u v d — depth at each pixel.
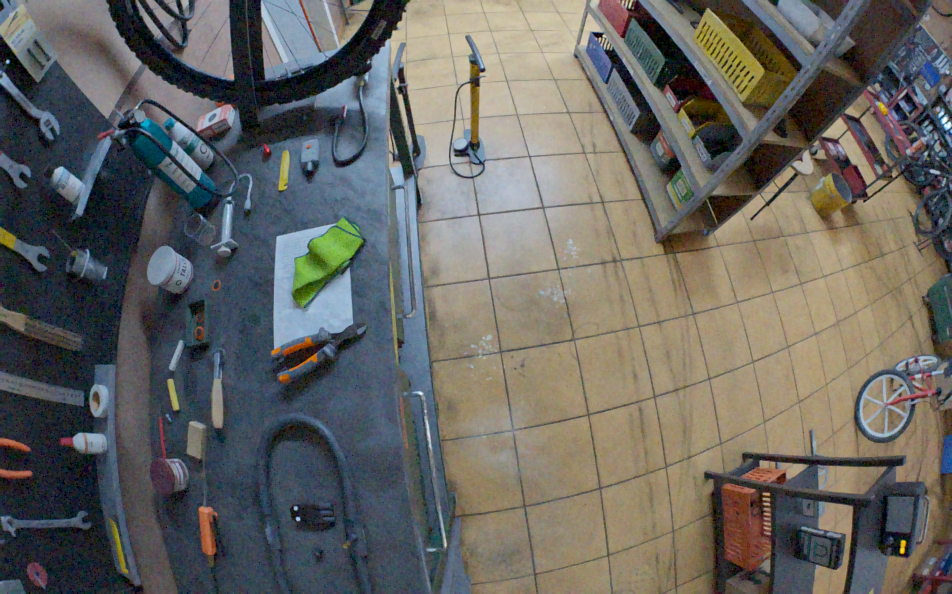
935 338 1.295
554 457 1.284
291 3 1.629
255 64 0.665
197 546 0.393
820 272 1.608
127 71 0.445
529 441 1.310
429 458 0.583
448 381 1.399
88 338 0.361
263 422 0.507
